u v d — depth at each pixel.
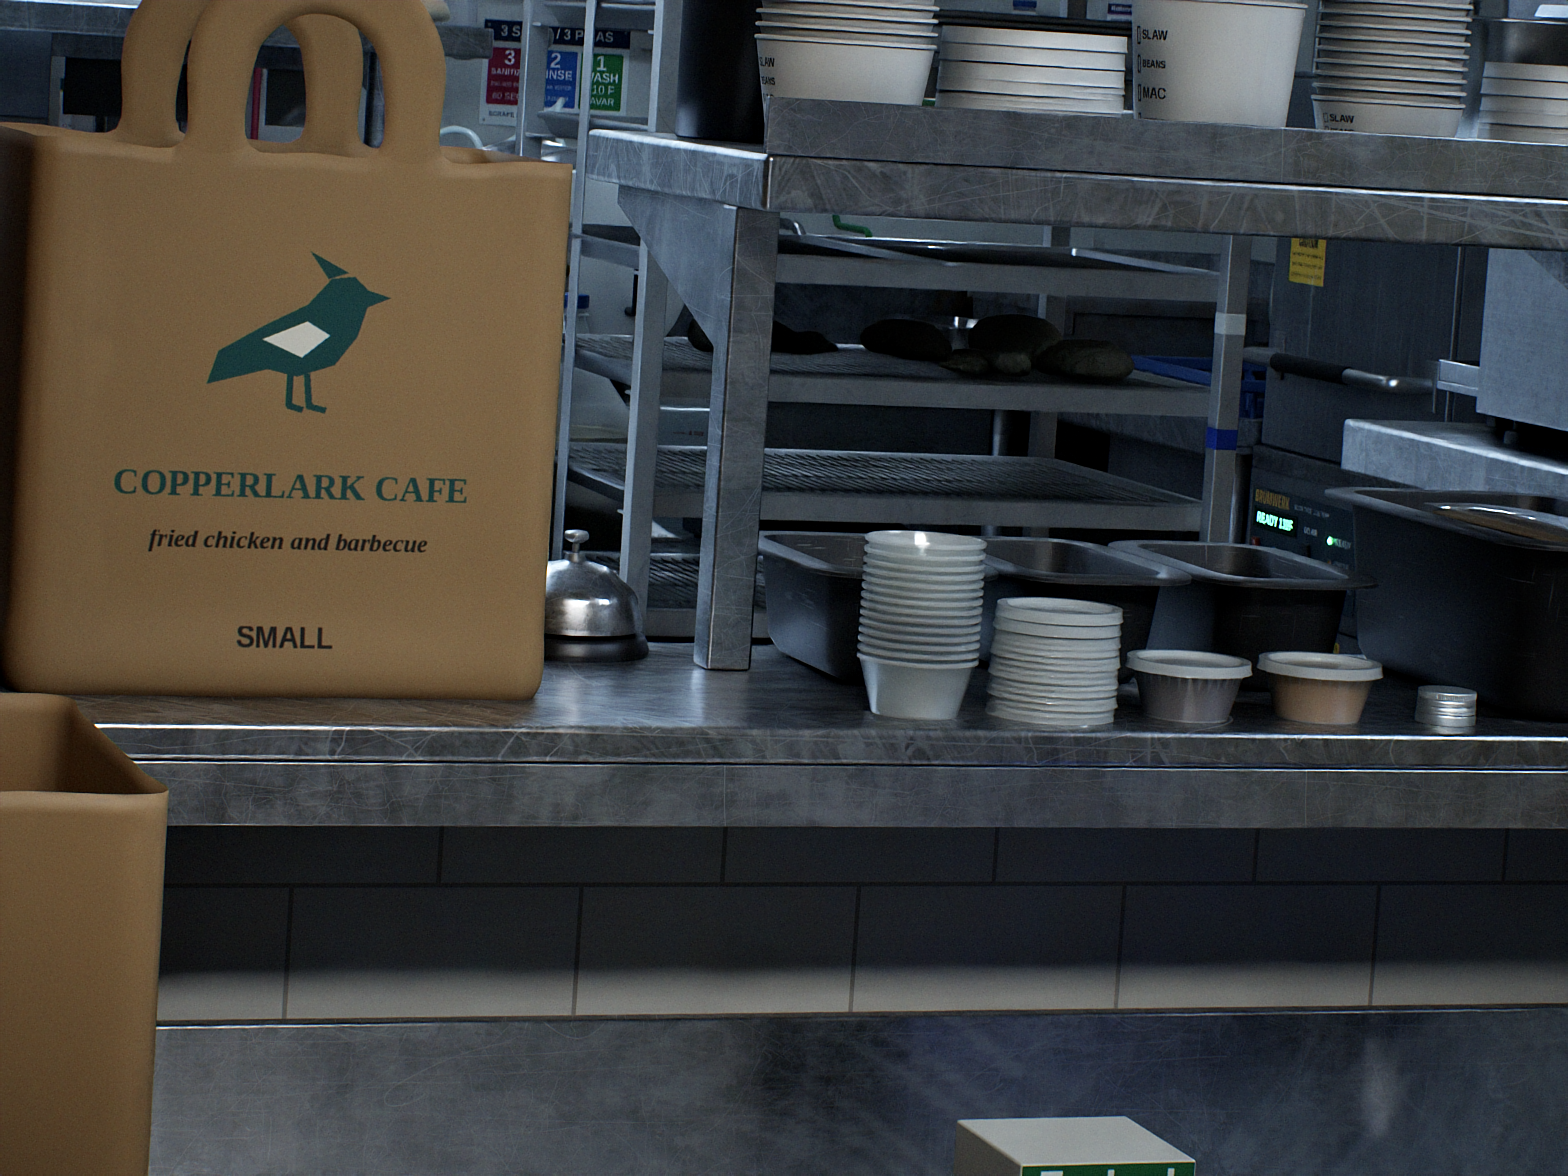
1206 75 2.397
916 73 2.346
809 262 4.558
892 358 4.938
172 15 2.275
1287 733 2.255
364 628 2.165
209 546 2.136
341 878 2.233
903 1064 2.308
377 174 2.144
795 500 4.580
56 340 2.099
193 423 2.127
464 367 2.169
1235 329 4.695
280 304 2.135
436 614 2.178
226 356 2.129
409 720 2.112
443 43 4.903
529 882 2.266
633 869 2.284
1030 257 4.971
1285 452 7.333
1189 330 8.718
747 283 2.323
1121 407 4.689
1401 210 2.391
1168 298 4.693
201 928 2.212
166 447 2.124
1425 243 2.400
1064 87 2.358
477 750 2.113
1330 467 7.163
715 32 2.484
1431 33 2.437
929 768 2.191
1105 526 4.698
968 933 2.349
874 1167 2.309
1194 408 4.717
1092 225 2.334
